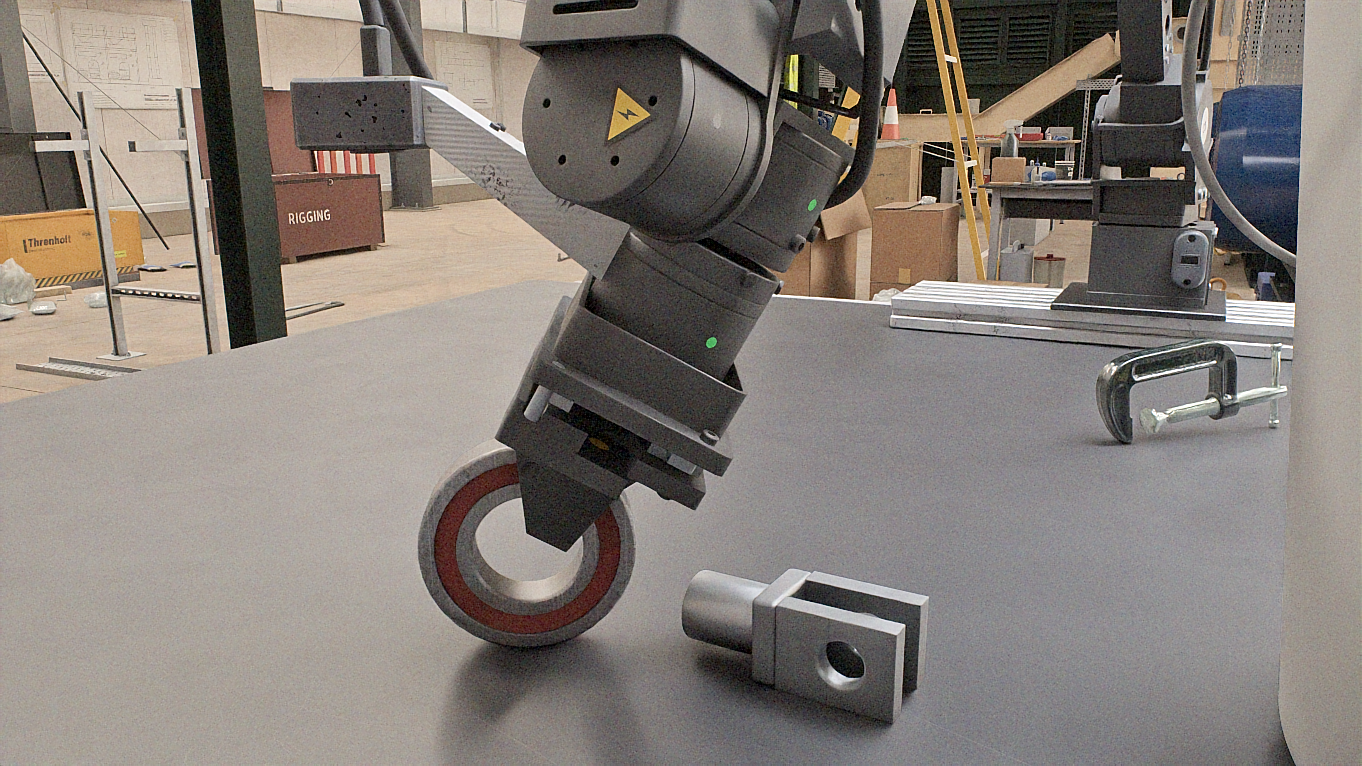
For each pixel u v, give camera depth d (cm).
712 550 48.2
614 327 32.9
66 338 508.6
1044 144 1019.1
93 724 34.4
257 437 66.1
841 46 31.8
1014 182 429.4
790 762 32.2
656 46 28.1
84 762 32.4
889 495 55.1
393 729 34.1
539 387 32.7
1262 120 371.0
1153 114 83.7
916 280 431.6
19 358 465.3
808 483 57.0
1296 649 29.3
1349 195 24.7
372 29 35.3
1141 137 85.0
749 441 64.6
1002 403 72.8
